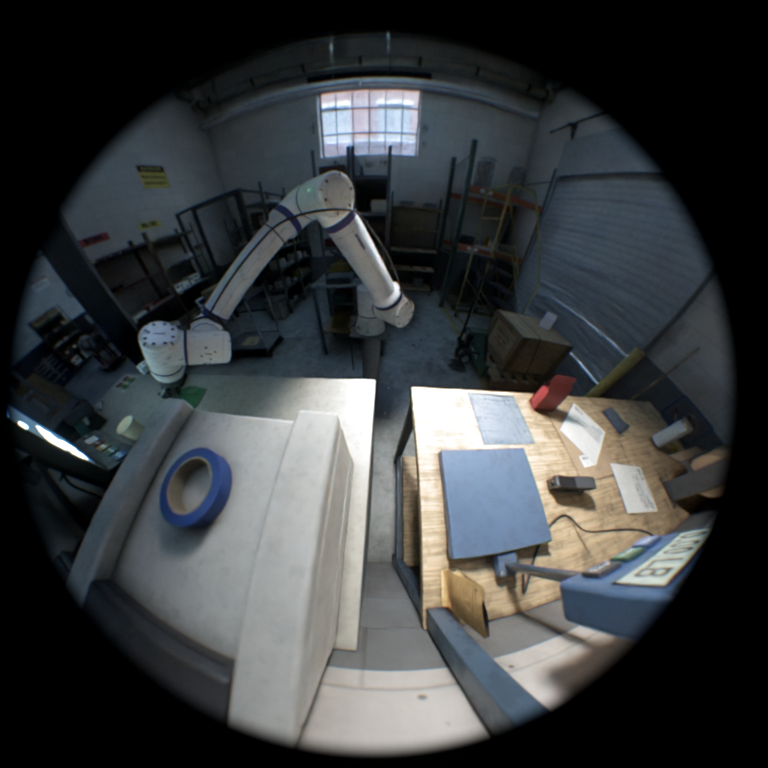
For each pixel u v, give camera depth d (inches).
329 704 2.98
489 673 3.31
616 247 36.00
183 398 20.07
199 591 4.31
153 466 7.26
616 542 10.82
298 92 32.43
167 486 6.38
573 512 14.67
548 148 45.64
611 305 44.32
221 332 16.55
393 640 8.48
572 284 62.00
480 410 25.55
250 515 6.97
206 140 52.01
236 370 80.83
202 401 21.75
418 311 122.50
